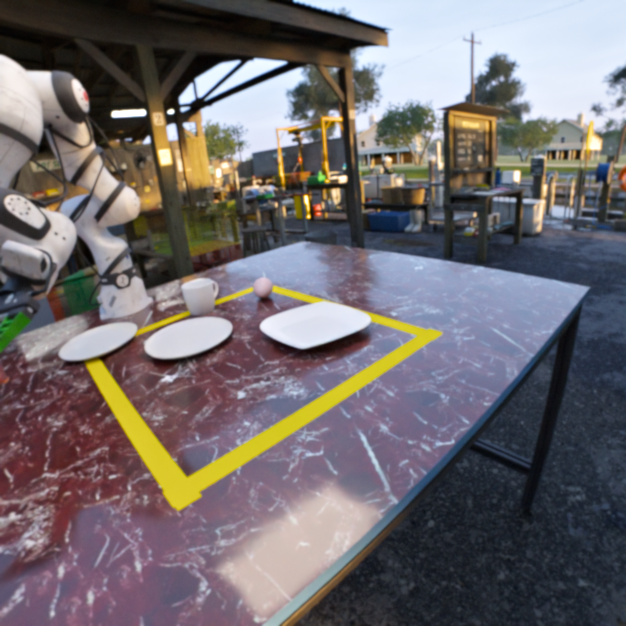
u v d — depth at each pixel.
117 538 0.405
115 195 0.989
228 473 0.499
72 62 5.879
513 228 5.208
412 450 0.509
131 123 6.355
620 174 6.244
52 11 2.384
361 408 0.607
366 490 0.454
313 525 0.414
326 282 1.217
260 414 0.616
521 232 5.741
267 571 0.364
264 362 0.775
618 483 1.430
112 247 1.060
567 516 1.333
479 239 4.388
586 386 2.070
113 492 0.473
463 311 0.915
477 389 0.620
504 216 5.842
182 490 0.473
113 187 0.989
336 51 4.233
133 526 0.421
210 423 0.604
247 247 6.316
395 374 0.688
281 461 0.514
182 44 3.017
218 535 0.407
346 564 0.417
